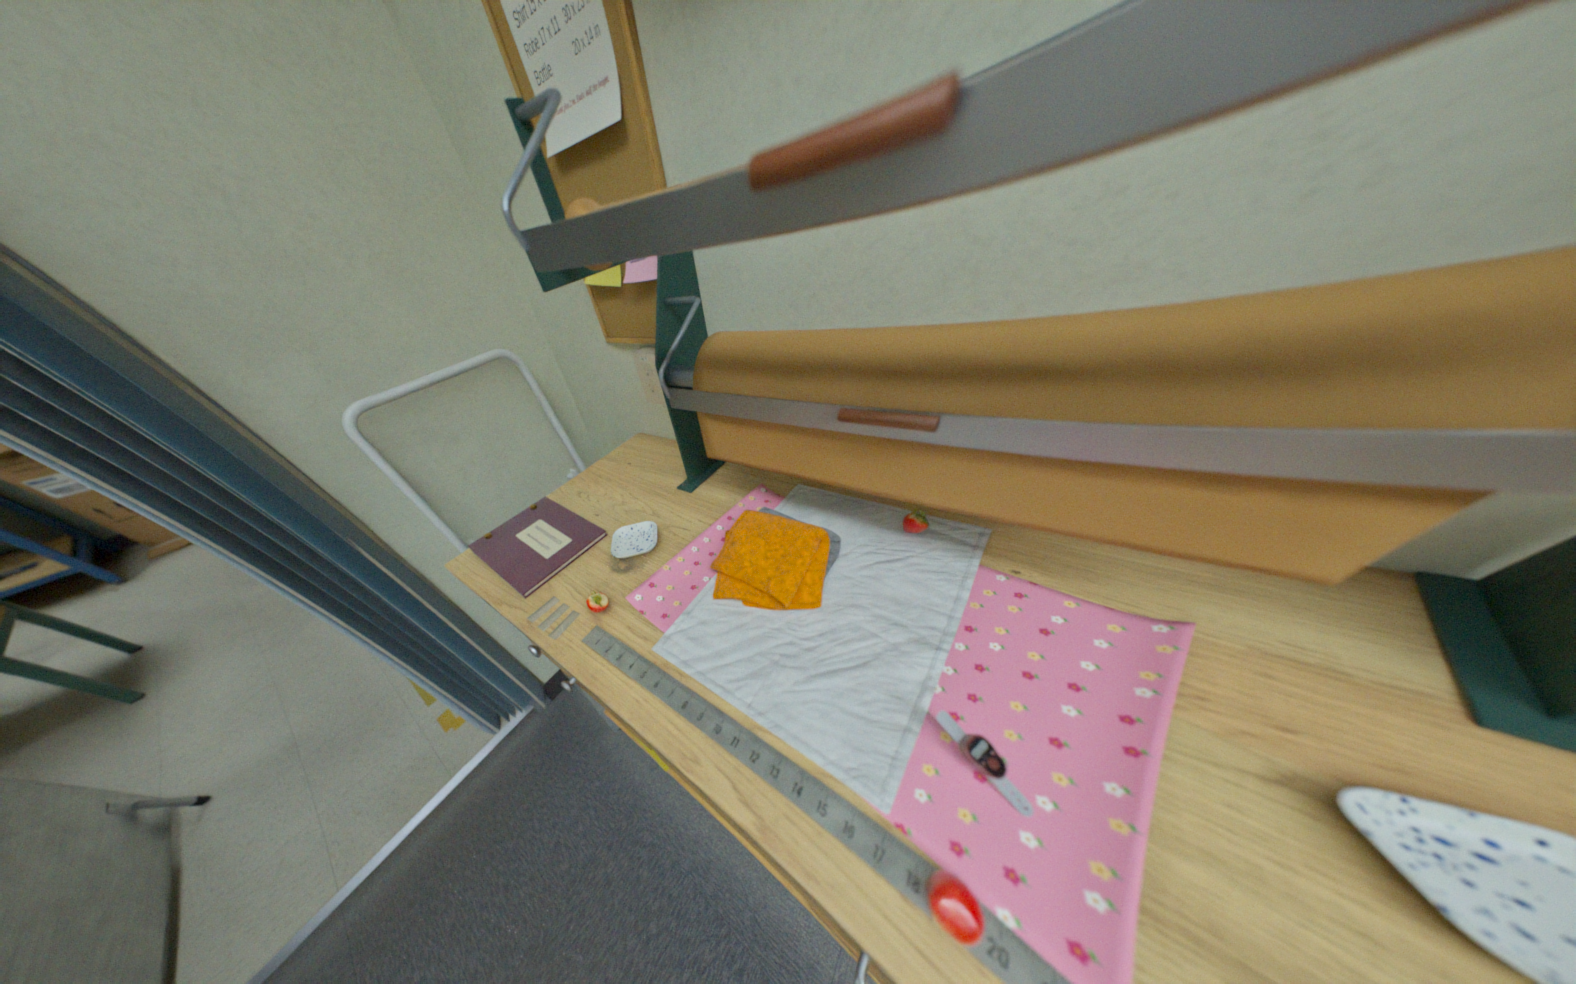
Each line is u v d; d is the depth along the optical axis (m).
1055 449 0.367
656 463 0.970
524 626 0.652
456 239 0.933
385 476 0.951
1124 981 0.298
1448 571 0.464
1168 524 0.369
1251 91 0.162
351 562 0.897
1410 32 0.150
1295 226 0.382
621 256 0.355
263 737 1.755
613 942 1.040
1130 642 0.450
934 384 0.412
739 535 0.620
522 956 1.066
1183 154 0.385
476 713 1.293
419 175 0.869
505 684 1.319
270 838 1.444
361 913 1.222
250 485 0.763
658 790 1.249
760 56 0.500
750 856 1.091
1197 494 0.347
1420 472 0.287
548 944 1.068
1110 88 0.173
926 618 0.512
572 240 0.380
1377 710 0.393
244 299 0.755
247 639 2.262
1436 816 0.340
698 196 0.283
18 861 1.242
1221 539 0.358
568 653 0.591
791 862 0.368
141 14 0.668
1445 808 0.339
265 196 0.748
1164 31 0.164
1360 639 0.432
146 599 2.769
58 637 2.623
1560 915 0.316
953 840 0.360
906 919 0.334
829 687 0.471
